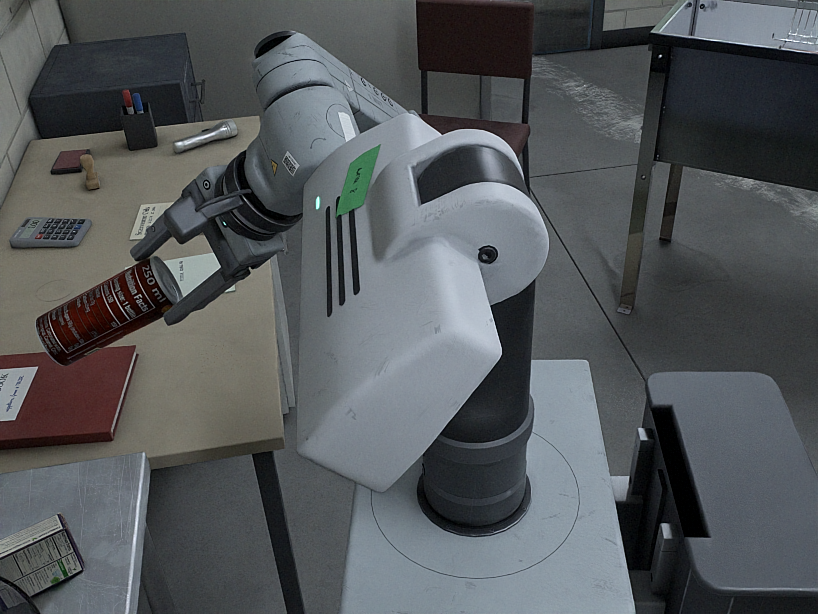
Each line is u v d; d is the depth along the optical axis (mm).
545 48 4578
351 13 2923
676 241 3067
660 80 2287
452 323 315
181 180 2015
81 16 2776
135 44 2561
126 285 751
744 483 480
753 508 466
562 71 4401
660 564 480
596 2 4469
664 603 493
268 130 621
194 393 1406
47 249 1790
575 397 575
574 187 3416
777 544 446
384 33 2983
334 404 321
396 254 365
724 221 3162
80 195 1976
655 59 2263
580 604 448
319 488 2201
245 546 2063
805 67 2094
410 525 494
